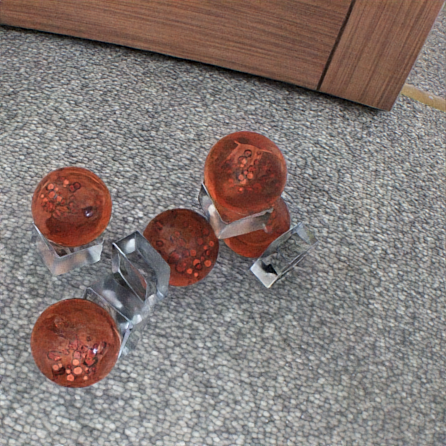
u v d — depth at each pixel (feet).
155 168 2.320
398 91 2.623
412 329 2.037
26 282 1.948
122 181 2.257
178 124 2.492
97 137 2.381
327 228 2.261
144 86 2.615
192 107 2.572
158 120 2.490
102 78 2.612
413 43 2.431
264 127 2.562
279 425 1.767
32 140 2.327
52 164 2.264
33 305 1.902
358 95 2.683
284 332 1.961
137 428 1.712
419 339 2.016
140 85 2.616
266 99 2.687
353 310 2.050
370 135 2.654
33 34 2.756
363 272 2.158
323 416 1.801
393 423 1.813
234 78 2.748
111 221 2.138
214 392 1.806
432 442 1.788
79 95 2.522
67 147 2.327
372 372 1.913
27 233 2.061
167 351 1.867
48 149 2.308
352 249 2.217
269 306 2.013
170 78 2.677
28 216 2.105
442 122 2.832
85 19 2.627
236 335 1.931
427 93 2.949
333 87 2.678
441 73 3.136
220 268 2.079
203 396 1.794
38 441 1.654
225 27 2.554
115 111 2.488
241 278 2.066
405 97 2.905
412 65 2.511
